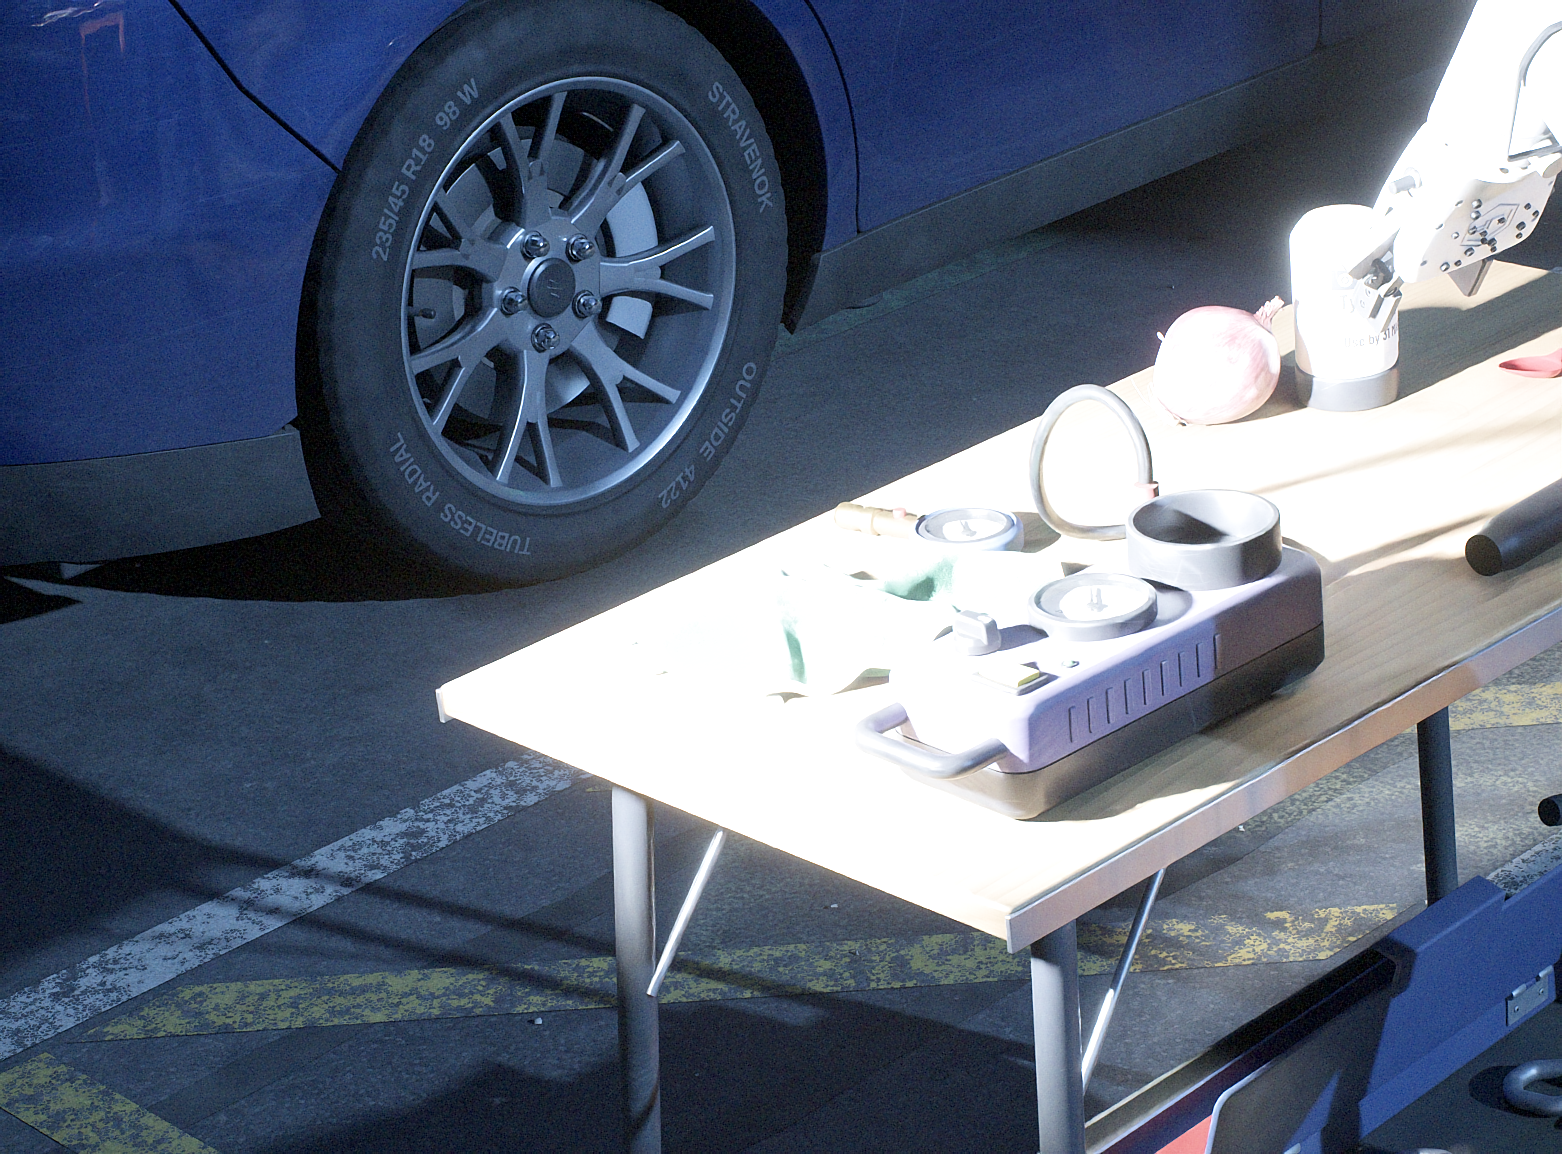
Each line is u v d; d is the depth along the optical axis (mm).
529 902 3562
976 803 1964
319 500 4165
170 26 3730
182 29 3737
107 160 3737
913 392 4736
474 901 3575
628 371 4295
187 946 3546
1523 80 2076
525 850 3664
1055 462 2411
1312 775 2009
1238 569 2025
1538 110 2080
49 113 3704
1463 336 2550
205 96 3768
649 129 4244
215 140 3786
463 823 3729
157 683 4128
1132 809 1951
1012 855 1917
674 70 4188
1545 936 2680
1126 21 4716
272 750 3936
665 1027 3317
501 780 3812
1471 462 2342
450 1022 3364
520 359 4201
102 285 3773
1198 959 3332
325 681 4087
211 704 4061
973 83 4544
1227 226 5222
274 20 3795
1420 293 2638
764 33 4303
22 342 3770
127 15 3706
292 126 3833
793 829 1975
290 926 3565
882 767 2026
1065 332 4886
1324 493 2319
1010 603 2158
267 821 3780
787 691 2108
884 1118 3140
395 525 4088
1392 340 2434
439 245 4131
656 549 4341
